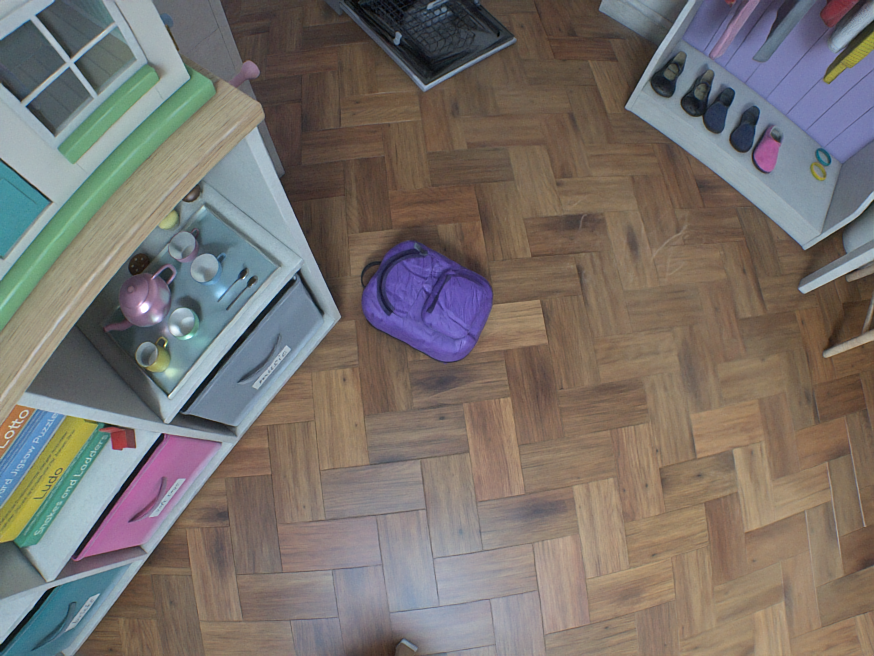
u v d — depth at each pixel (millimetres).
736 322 1249
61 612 741
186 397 716
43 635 730
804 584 1056
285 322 921
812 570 1067
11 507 561
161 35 352
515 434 1140
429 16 1419
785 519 1106
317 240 1243
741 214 1347
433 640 1001
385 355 1173
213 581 1004
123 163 393
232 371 850
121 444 655
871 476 1146
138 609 966
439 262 1118
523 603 1034
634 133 1397
